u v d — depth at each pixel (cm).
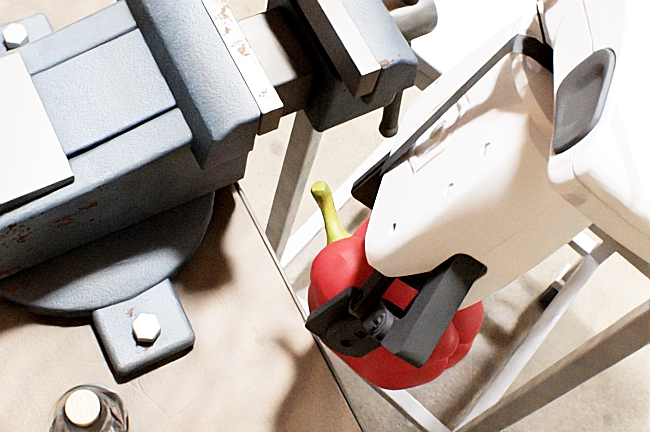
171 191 52.3
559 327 156.7
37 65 49.5
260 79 46.4
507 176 31.3
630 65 25.3
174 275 55.0
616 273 162.5
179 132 48.0
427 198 34.3
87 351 53.0
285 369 54.4
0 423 50.7
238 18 172.2
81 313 52.9
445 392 149.0
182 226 54.9
